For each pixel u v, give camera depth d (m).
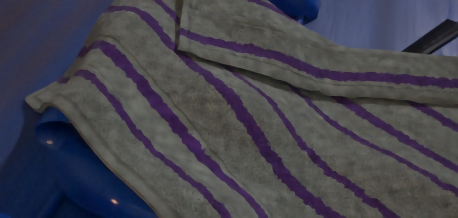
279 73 0.415
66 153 0.328
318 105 0.424
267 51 0.422
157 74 0.375
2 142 0.386
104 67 0.364
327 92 0.431
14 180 0.361
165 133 0.350
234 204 0.318
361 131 0.409
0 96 0.423
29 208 0.345
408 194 0.357
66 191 0.338
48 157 0.345
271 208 0.342
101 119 0.328
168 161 0.330
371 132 0.409
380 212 0.352
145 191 0.299
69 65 0.456
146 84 0.367
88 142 0.316
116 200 0.302
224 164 0.352
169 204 0.297
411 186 0.360
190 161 0.340
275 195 0.353
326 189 0.364
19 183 0.359
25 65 0.453
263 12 0.447
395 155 0.384
